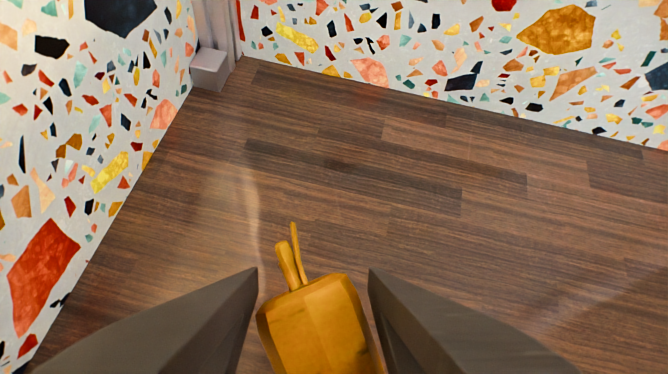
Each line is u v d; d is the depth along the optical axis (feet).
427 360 0.290
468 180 1.692
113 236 1.420
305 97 1.859
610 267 1.535
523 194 1.680
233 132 1.713
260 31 1.841
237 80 1.877
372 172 1.669
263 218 1.511
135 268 1.367
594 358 1.348
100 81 1.212
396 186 1.643
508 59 1.694
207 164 1.615
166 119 1.665
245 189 1.570
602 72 1.652
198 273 1.378
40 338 1.215
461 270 1.472
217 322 0.328
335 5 1.665
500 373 0.231
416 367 0.368
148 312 0.311
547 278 1.487
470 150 1.780
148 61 1.438
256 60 1.960
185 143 1.660
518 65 1.706
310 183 1.612
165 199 1.515
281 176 1.617
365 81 1.940
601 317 1.426
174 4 1.520
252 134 1.717
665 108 1.721
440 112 1.887
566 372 0.232
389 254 1.480
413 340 0.319
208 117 1.744
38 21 0.950
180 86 1.718
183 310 0.319
